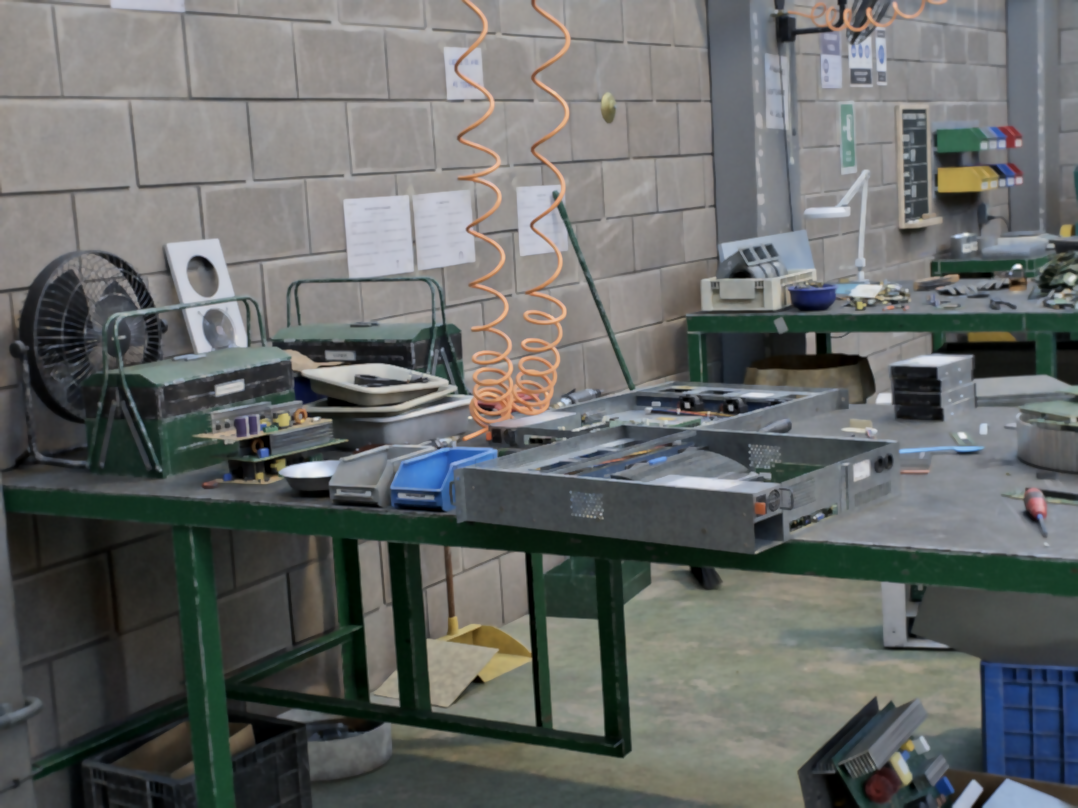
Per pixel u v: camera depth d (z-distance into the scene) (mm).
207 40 3966
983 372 5932
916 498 2601
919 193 8425
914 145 8339
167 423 3203
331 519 2833
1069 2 9887
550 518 2531
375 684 4606
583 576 5166
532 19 5228
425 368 3774
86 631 3683
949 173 8623
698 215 6286
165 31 3852
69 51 3601
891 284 5698
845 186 7591
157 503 3043
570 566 5178
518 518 2573
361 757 3945
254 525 2927
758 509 2295
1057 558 2192
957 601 3618
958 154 9011
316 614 4370
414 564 3546
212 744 3077
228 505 2952
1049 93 9793
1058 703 3579
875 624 4936
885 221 8064
